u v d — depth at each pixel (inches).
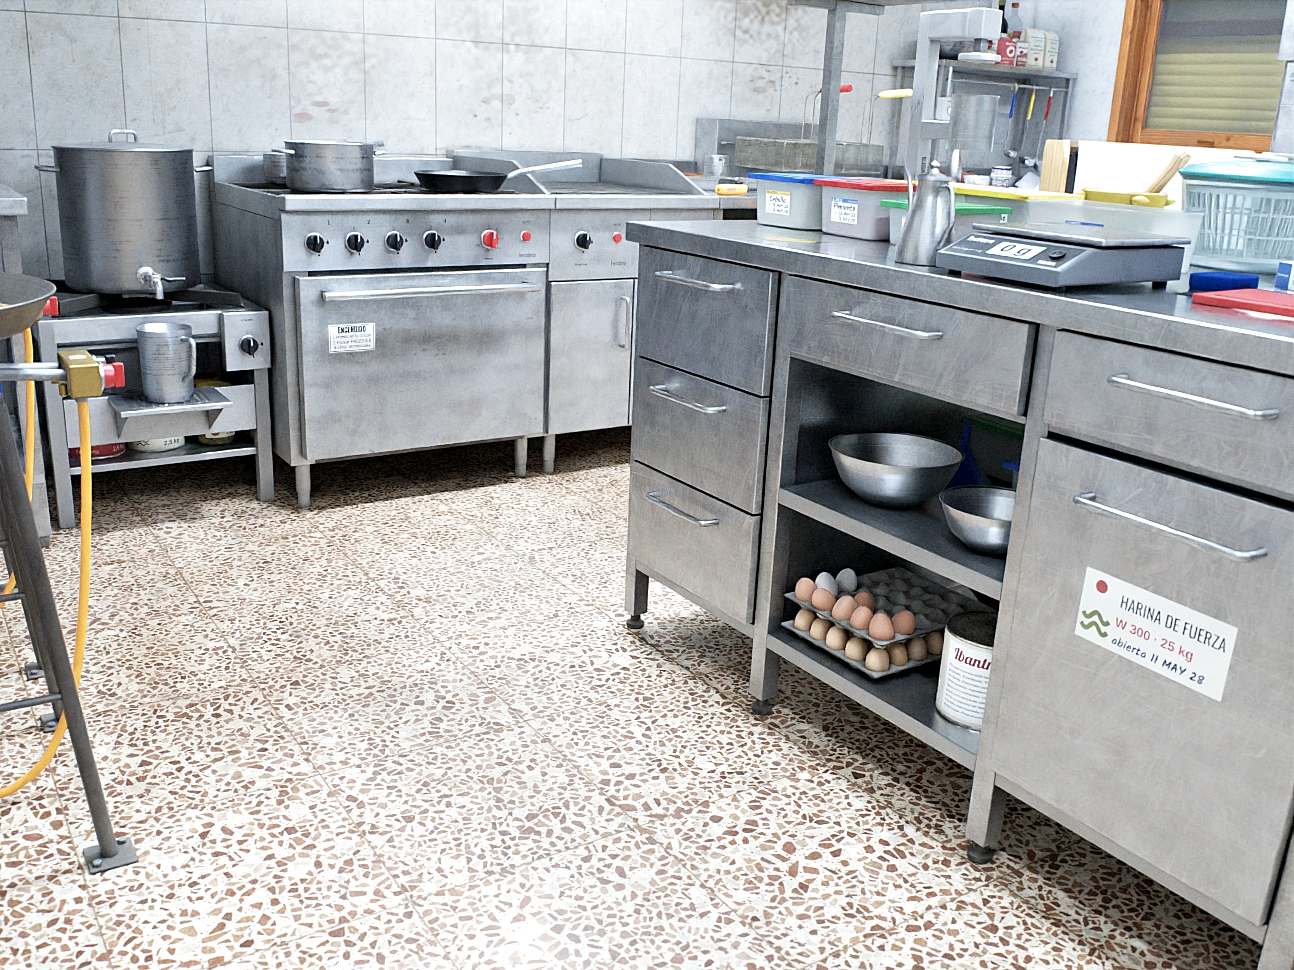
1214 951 65.38
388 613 105.54
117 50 133.40
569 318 141.49
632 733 86.76
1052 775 65.77
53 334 116.72
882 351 72.72
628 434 169.17
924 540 74.67
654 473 96.42
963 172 195.43
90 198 120.20
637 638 102.75
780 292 81.33
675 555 95.39
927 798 79.83
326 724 86.00
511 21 158.40
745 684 95.15
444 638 101.04
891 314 71.66
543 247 137.33
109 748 81.29
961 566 70.62
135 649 96.25
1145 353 57.48
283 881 68.20
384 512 131.96
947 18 100.43
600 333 144.47
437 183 133.23
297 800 76.34
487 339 135.08
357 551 119.98
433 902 67.05
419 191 134.79
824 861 72.46
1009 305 63.84
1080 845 75.07
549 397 143.03
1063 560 63.28
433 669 95.33
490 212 132.45
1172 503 57.31
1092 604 62.04
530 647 100.08
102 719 85.07
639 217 143.35
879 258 75.43
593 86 167.79
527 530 128.27
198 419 127.07
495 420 138.58
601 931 65.29
